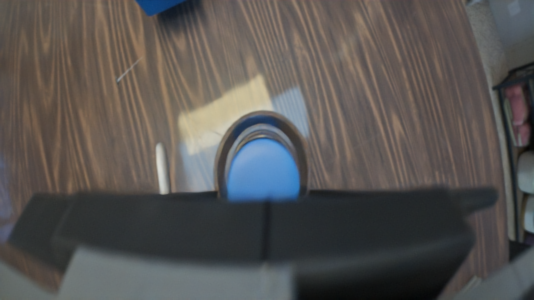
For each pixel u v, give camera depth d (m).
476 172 0.298
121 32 0.281
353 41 0.295
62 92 0.273
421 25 0.302
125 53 0.280
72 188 0.269
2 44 0.267
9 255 0.253
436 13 0.305
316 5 0.295
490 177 0.300
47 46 0.274
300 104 0.288
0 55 0.266
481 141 0.301
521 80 0.908
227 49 0.287
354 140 0.289
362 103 0.292
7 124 0.264
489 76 1.206
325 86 0.290
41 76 0.272
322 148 0.287
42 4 0.276
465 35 0.308
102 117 0.275
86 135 0.273
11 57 0.268
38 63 0.272
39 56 0.273
